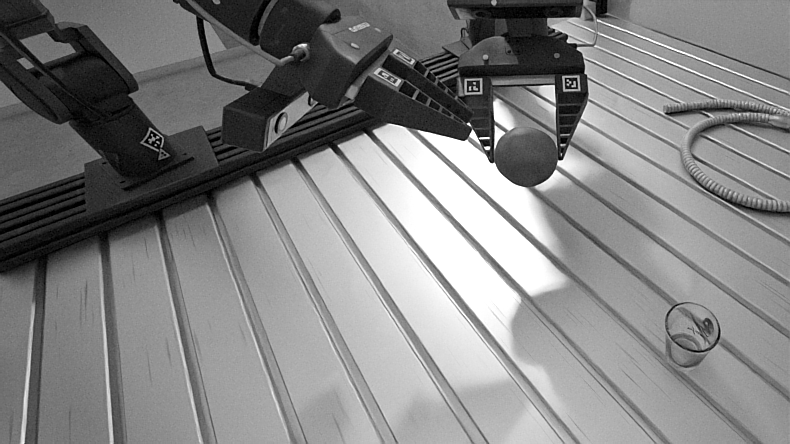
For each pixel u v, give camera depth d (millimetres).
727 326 419
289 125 339
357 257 504
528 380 382
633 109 725
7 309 442
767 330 415
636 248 495
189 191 564
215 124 1985
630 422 354
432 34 2211
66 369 393
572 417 357
